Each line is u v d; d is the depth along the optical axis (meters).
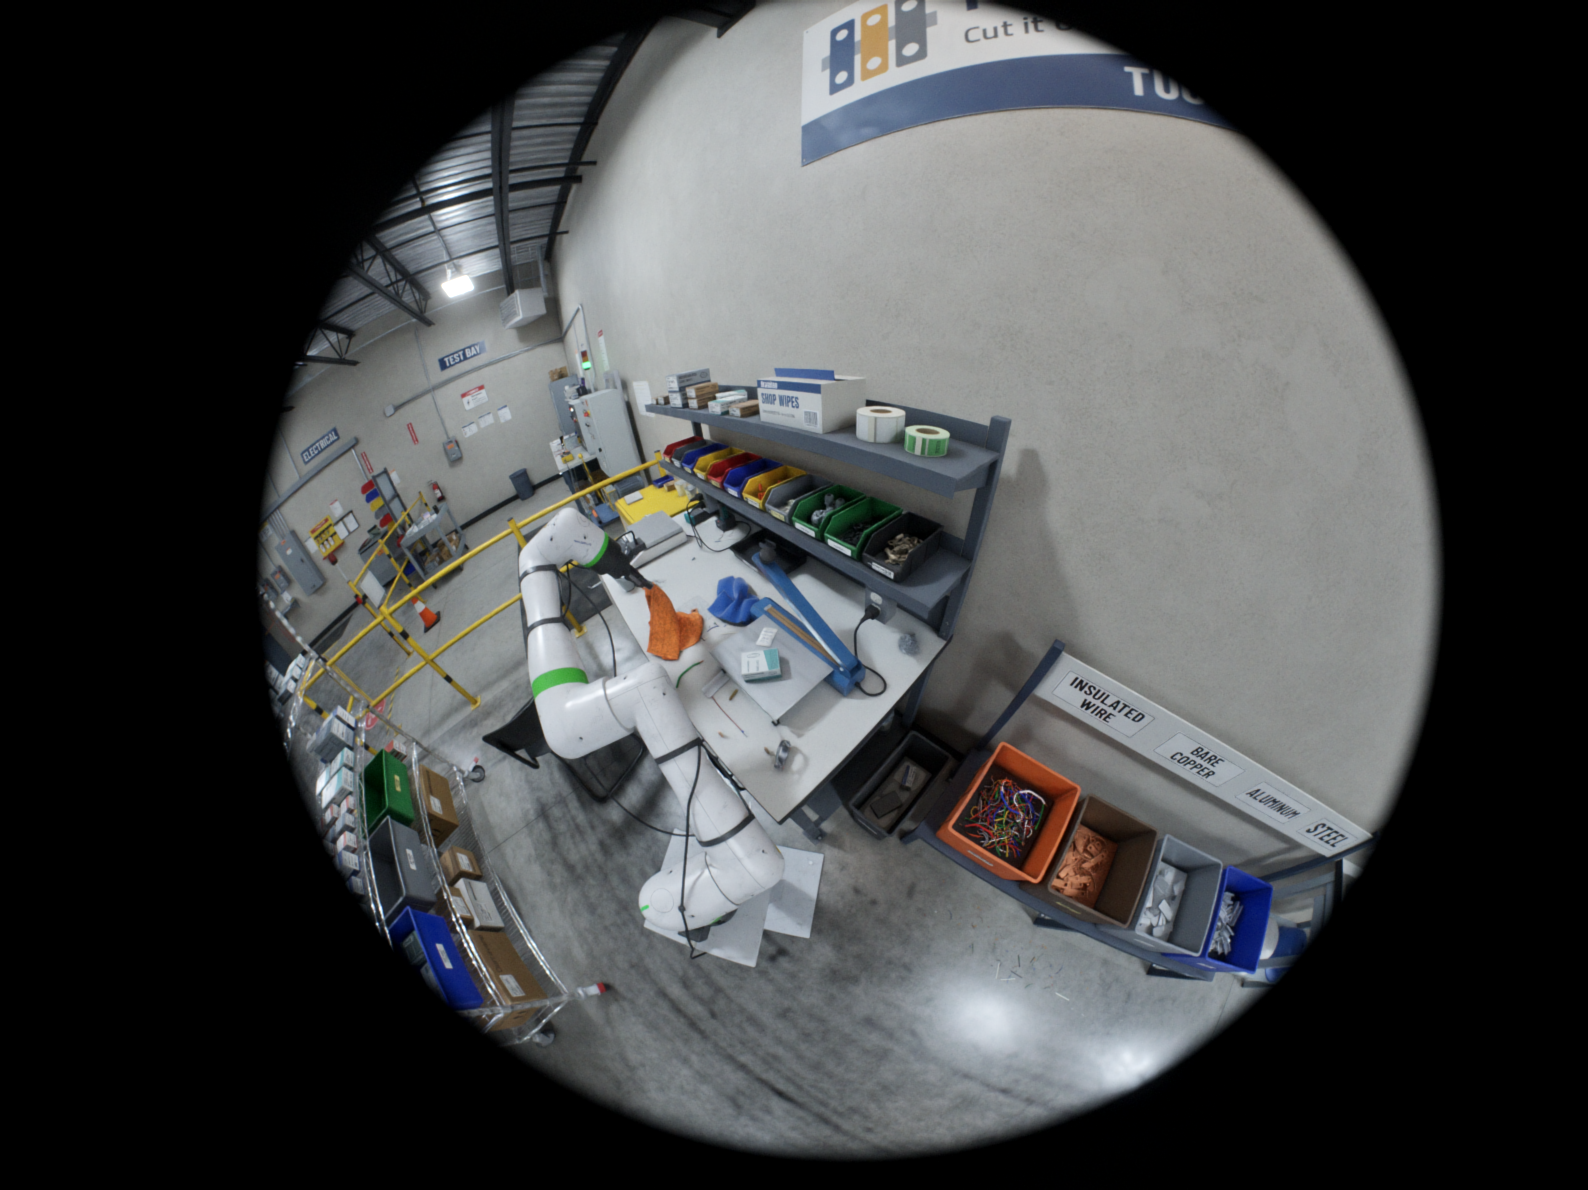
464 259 1.310
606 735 0.465
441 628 1.921
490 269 1.947
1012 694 1.040
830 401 0.647
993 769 1.040
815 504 0.927
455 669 1.618
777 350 0.966
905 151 0.366
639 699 0.504
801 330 0.859
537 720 0.870
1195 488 0.421
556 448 3.337
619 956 0.637
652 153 0.652
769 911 0.941
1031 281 0.436
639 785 1.331
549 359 3.702
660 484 1.966
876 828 0.933
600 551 0.669
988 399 0.643
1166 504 0.479
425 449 2.519
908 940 0.854
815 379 0.668
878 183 0.453
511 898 0.642
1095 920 0.529
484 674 1.656
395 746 0.544
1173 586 0.529
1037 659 0.899
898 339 0.696
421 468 2.563
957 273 0.514
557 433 4.483
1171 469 0.443
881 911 0.964
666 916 0.344
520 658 1.836
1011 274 0.451
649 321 1.428
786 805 0.641
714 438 1.545
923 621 1.081
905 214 0.480
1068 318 0.437
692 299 1.093
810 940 0.857
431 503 2.914
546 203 1.279
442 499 3.024
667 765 0.485
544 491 4.435
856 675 0.850
